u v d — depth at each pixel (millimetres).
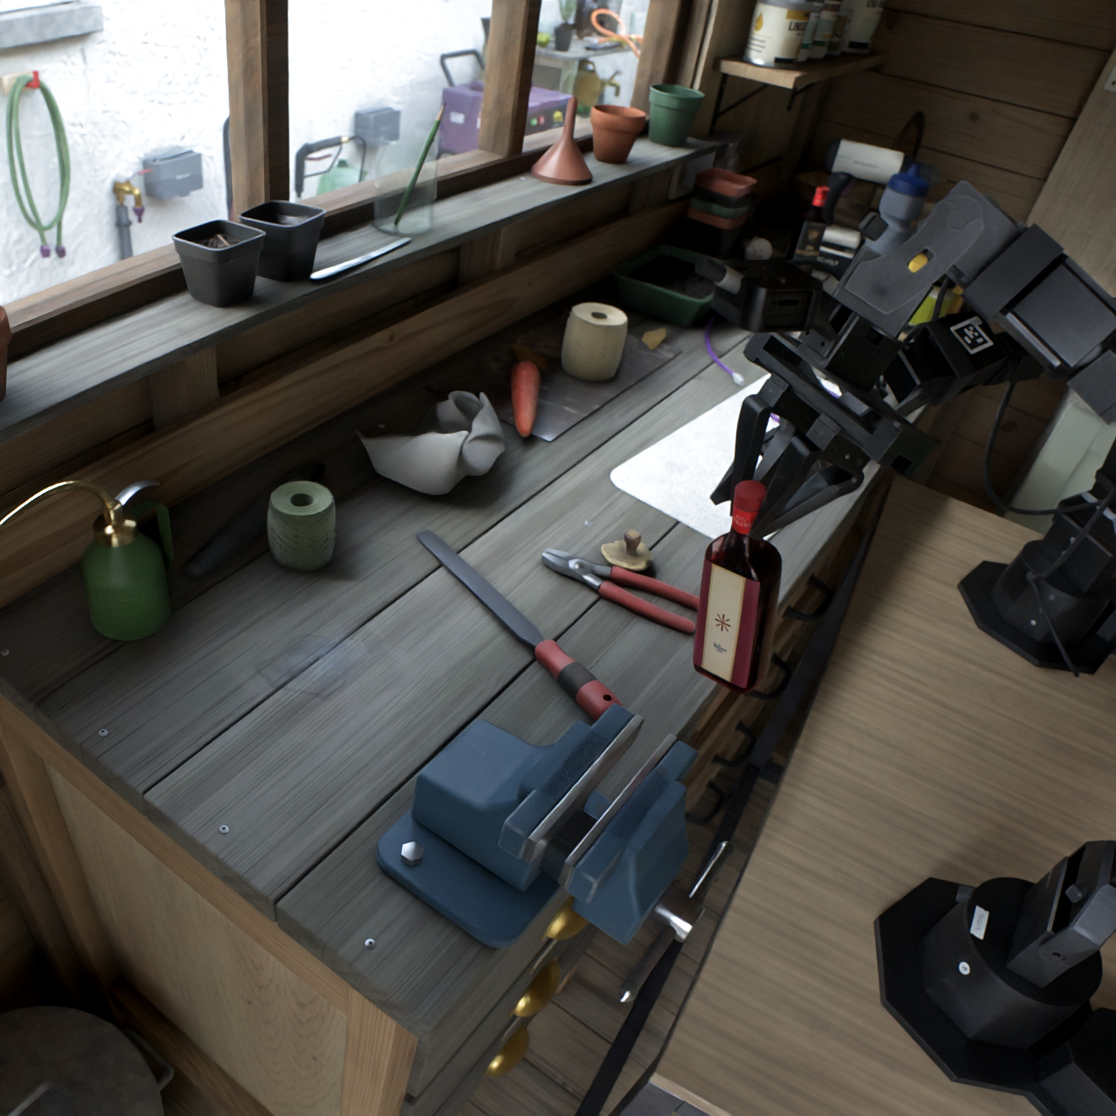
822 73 1409
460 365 1244
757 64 1371
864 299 461
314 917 663
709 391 1228
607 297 1439
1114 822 849
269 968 882
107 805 826
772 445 566
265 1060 1108
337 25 2923
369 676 828
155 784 744
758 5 1326
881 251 1463
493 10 1074
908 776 886
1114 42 1439
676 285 1399
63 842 1113
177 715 792
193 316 851
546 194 1157
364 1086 783
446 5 3242
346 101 3159
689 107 1333
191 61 2595
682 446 1115
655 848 578
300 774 751
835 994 724
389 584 915
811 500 531
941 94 1660
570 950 1221
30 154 2390
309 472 1012
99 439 976
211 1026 1195
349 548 953
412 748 773
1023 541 1186
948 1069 669
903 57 1666
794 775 884
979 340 712
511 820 571
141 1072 1102
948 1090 665
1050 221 1603
